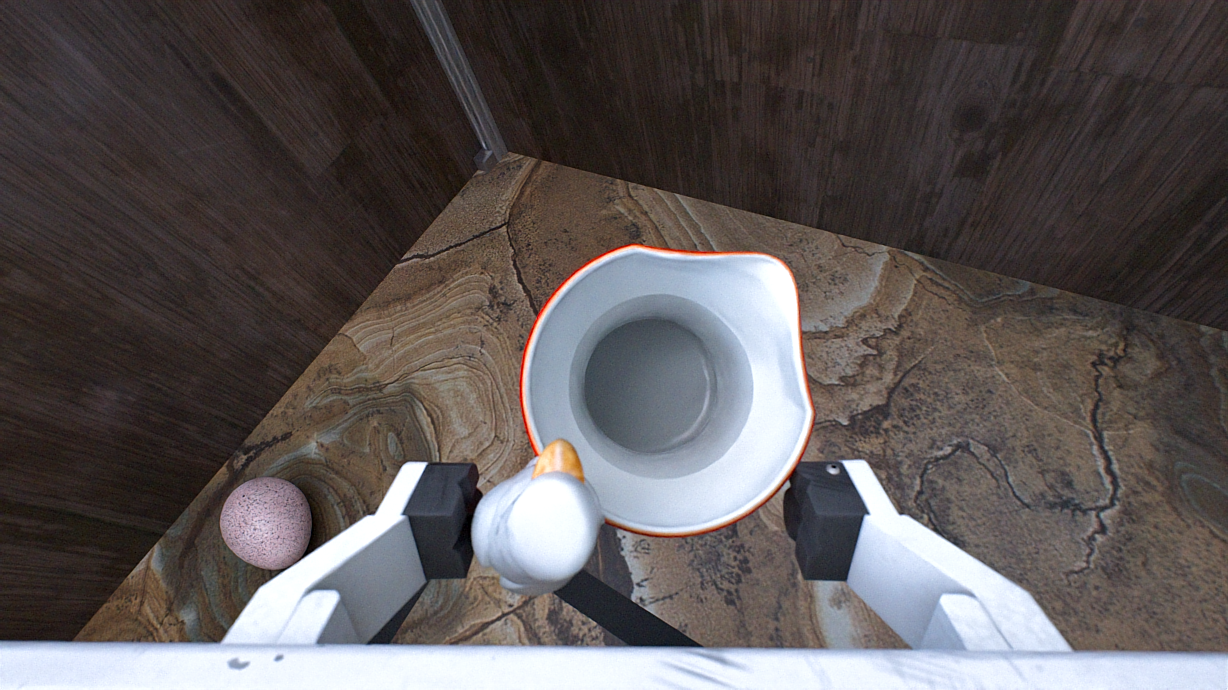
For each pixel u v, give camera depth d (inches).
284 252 18.68
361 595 3.65
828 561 3.98
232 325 18.02
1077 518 13.32
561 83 20.01
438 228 23.67
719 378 6.21
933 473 14.52
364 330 21.46
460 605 15.27
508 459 17.29
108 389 15.63
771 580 14.00
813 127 16.18
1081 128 12.62
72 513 15.94
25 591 15.61
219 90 15.42
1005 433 14.66
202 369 17.69
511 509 3.22
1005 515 13.67
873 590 3.83
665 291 5.07
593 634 14.20
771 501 15.00
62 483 15.47
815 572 4.04
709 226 20.56
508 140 24.69
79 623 17.16
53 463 15.12
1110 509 13.28
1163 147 12.11
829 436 15.59
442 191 23.81
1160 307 15.26
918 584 3.46
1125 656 2.50
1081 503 13.47
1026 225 15.29
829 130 15.99
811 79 14.98
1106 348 15.26
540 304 20.30
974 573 3.23
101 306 14.82
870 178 16.62
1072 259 15.43
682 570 14.56
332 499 17.85
